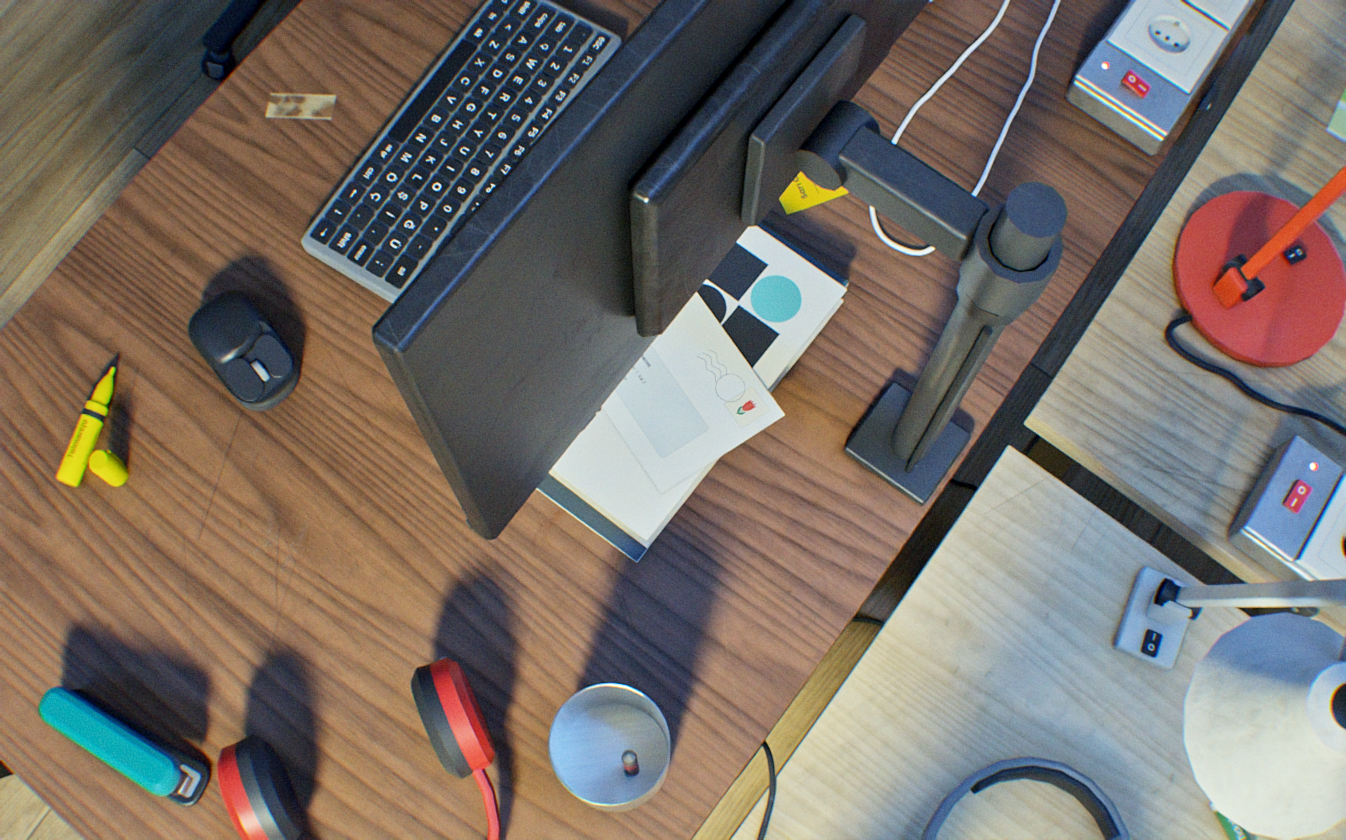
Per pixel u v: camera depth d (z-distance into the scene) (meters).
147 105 1.998
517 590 1.029
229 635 1.016
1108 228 1.123
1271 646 0.667
